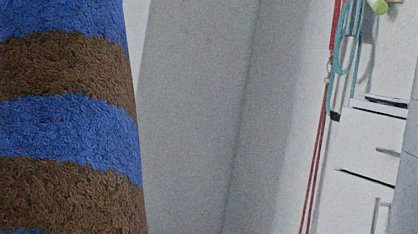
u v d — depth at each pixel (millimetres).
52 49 338
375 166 2443
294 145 3530
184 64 3804
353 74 3146
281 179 3583
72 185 321
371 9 3206
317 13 3496
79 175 323
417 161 600
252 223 3733
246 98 3891
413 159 603
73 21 342
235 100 3901
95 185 326
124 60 355
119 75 349
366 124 2497
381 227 2393
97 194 325
